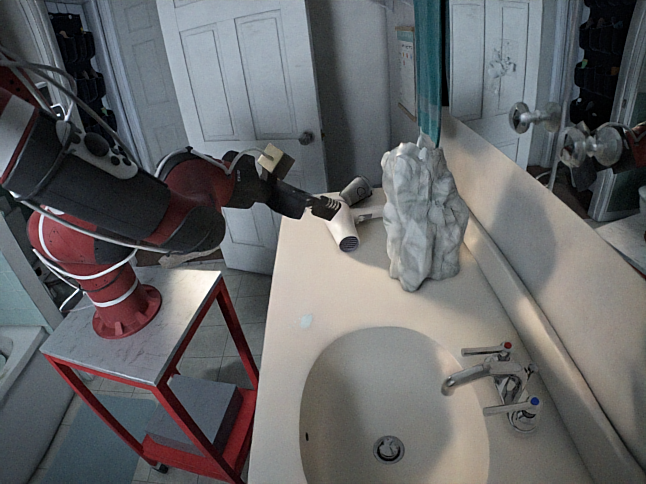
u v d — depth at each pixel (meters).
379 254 0.945
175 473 1.208
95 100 2.476
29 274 1.310
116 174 0.347
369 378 0.769
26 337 1.322
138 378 0.683
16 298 1.296
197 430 0.823
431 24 0.735
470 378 0.487
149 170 3.141
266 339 0.734
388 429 0.670
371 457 0.623
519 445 0.468
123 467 1.212
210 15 1.435
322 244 1.015
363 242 1.001
